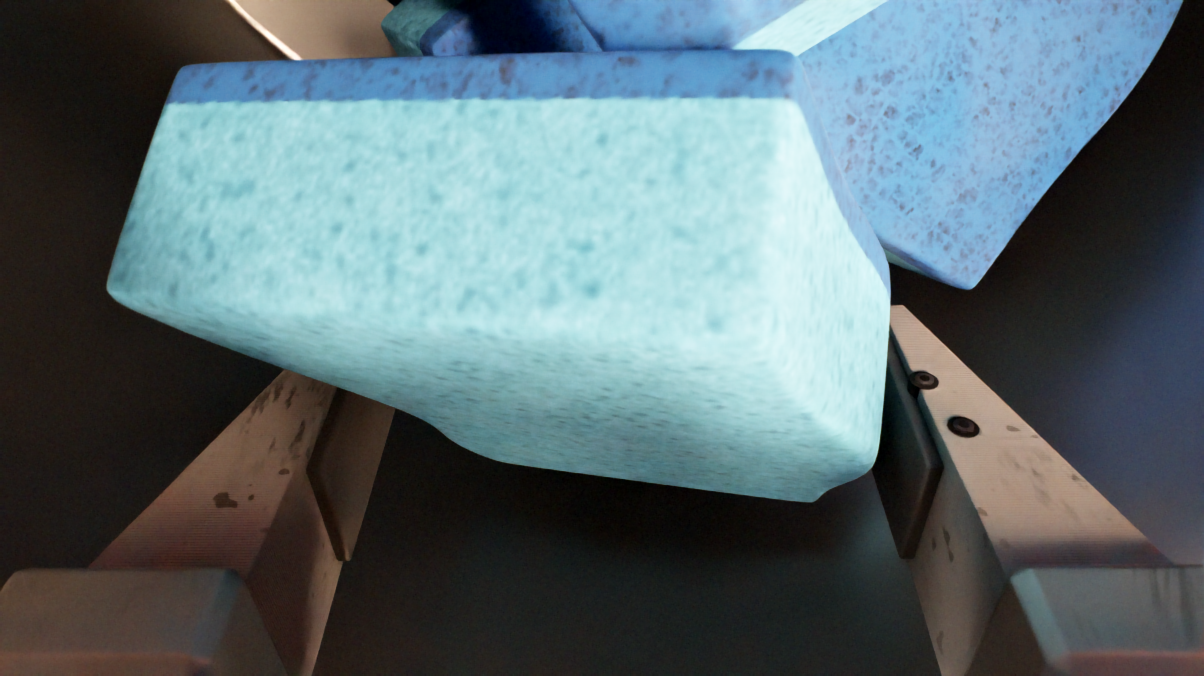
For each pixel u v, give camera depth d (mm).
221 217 79
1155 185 150
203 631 79
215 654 79
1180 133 149
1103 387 144
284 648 97
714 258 65
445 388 97
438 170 74
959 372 114
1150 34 142
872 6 92
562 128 72
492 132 74
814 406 80
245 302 76
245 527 93
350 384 105
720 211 66
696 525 168
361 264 73
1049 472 98
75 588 83
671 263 66
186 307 79
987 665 89
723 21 76
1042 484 96
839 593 150
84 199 177
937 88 131
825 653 143
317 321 75
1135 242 150
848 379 88
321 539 110
